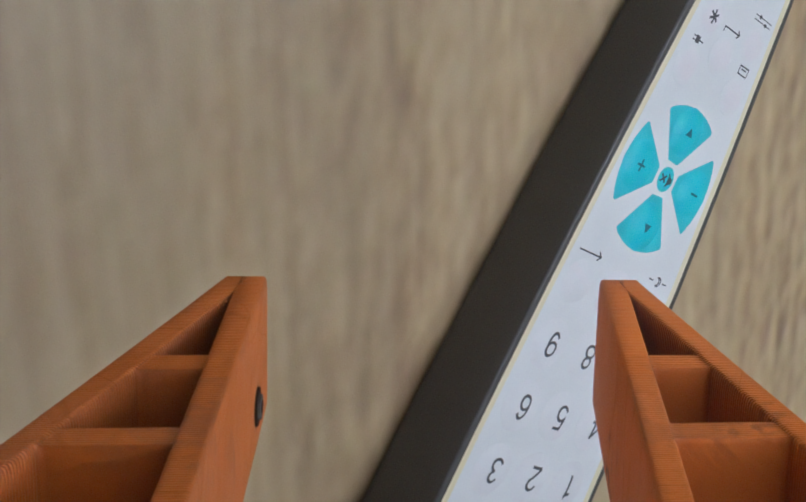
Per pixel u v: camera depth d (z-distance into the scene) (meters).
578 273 0.365
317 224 0.325
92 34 0.271
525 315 0.355
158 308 0.299
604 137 0.365
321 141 0.319
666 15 0.371
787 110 0.455
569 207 0.361
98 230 0.283
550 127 0.374
